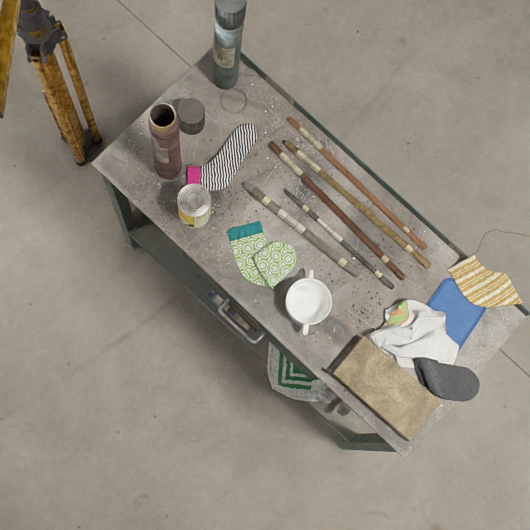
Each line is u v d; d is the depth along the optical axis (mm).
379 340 1876
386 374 1863
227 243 1939
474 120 2921
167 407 2633
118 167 1958
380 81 2926
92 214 2748
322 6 2971
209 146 1986
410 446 1870
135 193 1948
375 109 2902
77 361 2643
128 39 2889
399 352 1879
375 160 2862
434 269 1962
